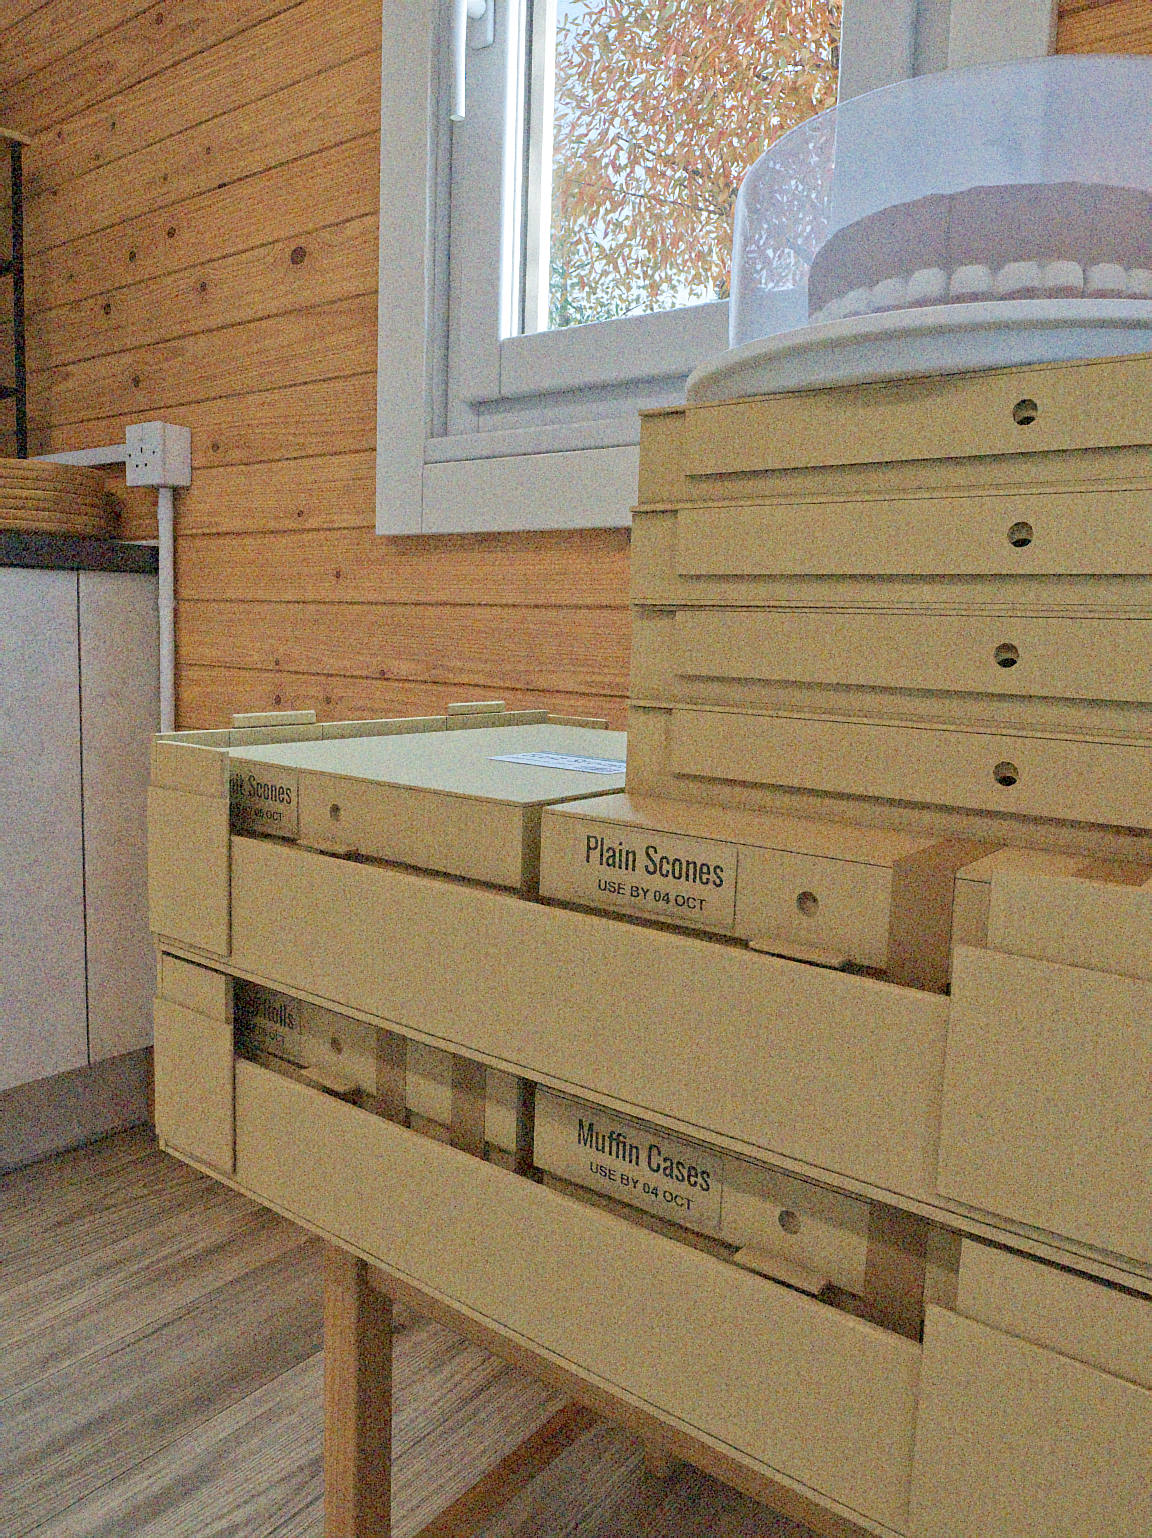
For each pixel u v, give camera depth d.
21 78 1.772
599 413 1.146
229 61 1.453
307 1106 0.637
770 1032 0.447
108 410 1.687
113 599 1.576
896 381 0.485
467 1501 0.828
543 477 1.153
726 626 0.548
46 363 1.787
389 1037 0.622
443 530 1.245
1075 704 0.453
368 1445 0.714
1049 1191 0.381
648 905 0.500
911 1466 0.425
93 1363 1.195
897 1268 0.443
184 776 0.683
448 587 1.285
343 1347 0.704
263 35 1.408
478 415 1.249
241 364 1.484
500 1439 1.104
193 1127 0.705
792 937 0.458
